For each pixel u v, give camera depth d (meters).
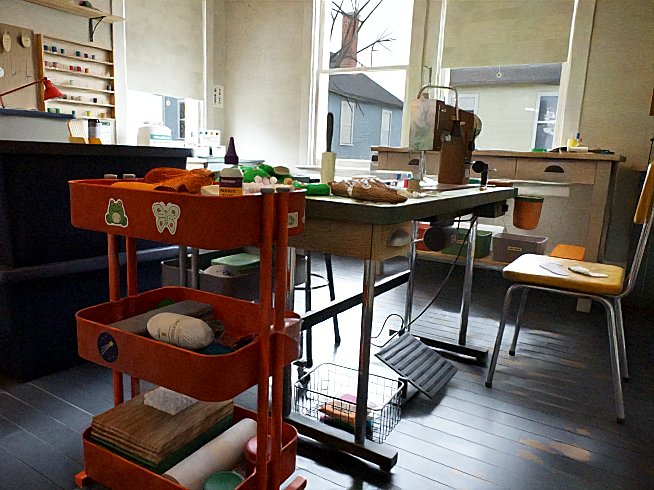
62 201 1.764
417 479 1.339
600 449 1.517
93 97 3.981
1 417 1.550
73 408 1.620
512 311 2.874
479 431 1.589
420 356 1.935
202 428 1.143
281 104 4.836
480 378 1.973
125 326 1.067
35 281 1.714
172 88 4.617
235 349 1.093
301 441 1.491
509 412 1.717
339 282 3.352
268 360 0.974
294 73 4.709
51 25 3.643
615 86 3.363
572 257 3.036
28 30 3.495
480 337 2.430
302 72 4.640
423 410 1.705
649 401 1.842
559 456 1.472
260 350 0.966
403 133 4.259
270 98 4.896
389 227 1.104
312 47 4.555
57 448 1.406
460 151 1.829
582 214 3.573
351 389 1.834
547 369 2.088
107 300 1.956
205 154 4.489
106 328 1.006
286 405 1.529
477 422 1.642
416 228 2.219
